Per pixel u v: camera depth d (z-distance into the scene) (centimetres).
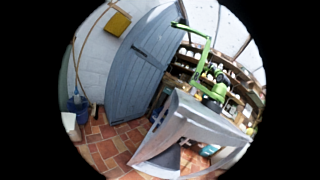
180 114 8.0
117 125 63.9
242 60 44.3
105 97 66.2
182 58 129.4
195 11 34.5
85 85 39.8
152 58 60.4
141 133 75.1
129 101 65.8
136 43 37.8
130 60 43.0
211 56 89.2
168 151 42.8
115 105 50.2
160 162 28.2
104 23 21.1
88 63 34.2
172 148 48.0
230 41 41.7
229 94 66.9
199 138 7.6
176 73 141.4
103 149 22.9
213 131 7.0
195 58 97.7
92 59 36.9
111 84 49.4
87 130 24.4
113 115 51.9
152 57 59.6
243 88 46.8
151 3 31.7
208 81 92.6
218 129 6.5
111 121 51.6
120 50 49.9
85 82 38.8
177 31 61.9
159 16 31.2
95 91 56.6
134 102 73.7
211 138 7.0
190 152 63.1
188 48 114.1
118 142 42.7
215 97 25.5
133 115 83.4
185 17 53.1
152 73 74.5
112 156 22.8
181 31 67.3
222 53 80.9
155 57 63.6
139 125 88.5
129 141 52.7
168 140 8.7
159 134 9.0
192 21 60.2
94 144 19.5
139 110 91.6
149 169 22.2
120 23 32.8
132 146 48.2
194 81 27.8
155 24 36.1
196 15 42.0
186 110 7.7
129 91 59.5
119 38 50.9
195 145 67.5
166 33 52.6
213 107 24.1
